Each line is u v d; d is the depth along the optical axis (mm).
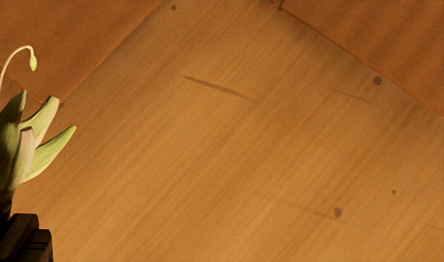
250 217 353
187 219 351
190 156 355
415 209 357
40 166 251
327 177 357
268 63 362
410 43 338
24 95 233
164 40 361
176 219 351
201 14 364
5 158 215
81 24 338
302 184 356
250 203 353
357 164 358
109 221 349
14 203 348
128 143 354
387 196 357
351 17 348
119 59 359
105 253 347
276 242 352
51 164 351
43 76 324
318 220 354
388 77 336
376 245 354
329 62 364
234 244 351
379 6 347
